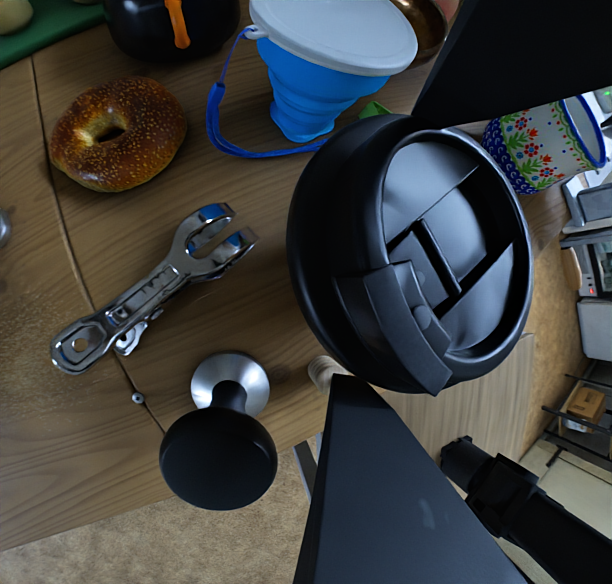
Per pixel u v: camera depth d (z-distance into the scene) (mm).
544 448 1296
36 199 127
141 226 144
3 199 119
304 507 1004
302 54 77
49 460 116
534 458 1283
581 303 1512
